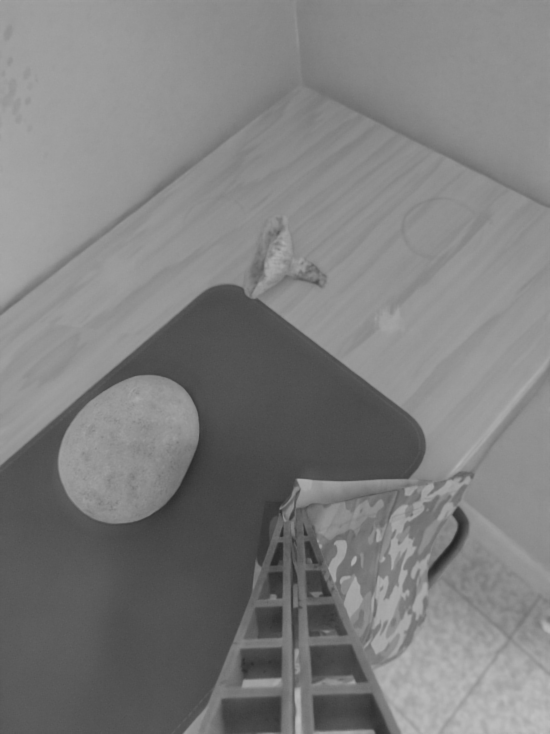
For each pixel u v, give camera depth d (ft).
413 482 1.033
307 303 1.360
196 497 1.145
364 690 0.477
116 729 0.960
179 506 1.140
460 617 3.574
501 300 1.292
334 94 1.803
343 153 1.601
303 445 1.170
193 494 1.149
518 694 3.332
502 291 1.304
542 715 3.266
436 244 1.397
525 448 2.503
